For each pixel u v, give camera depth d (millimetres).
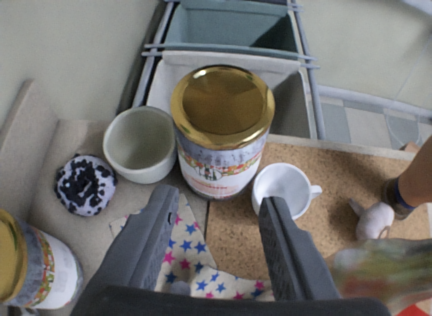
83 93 491
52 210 323
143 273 72
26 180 311
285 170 306
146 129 346
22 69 292
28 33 284
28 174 315
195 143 216
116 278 67
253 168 273
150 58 654
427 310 260
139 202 334
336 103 1582
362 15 1055
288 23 794
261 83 235
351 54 1287
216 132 213
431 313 260
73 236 310
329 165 360
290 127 744
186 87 232
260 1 787
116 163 286
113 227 316
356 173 355
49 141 364
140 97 600
